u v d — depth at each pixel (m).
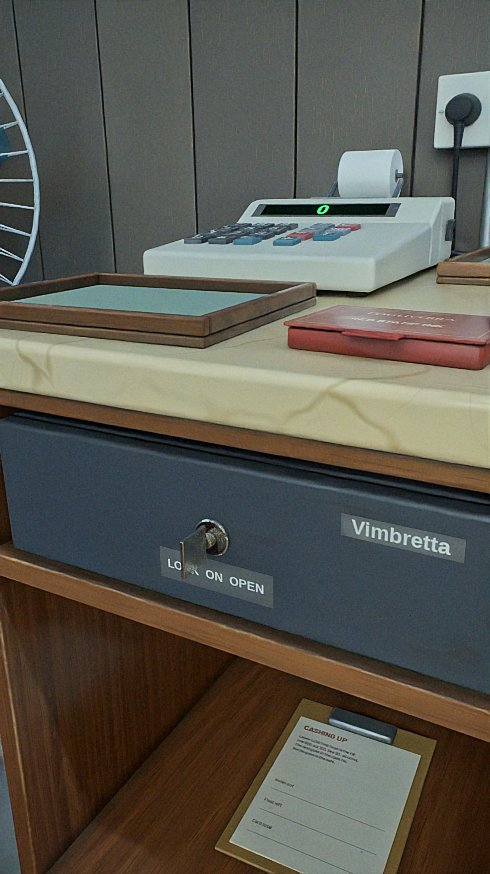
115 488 0.415
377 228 0.616
